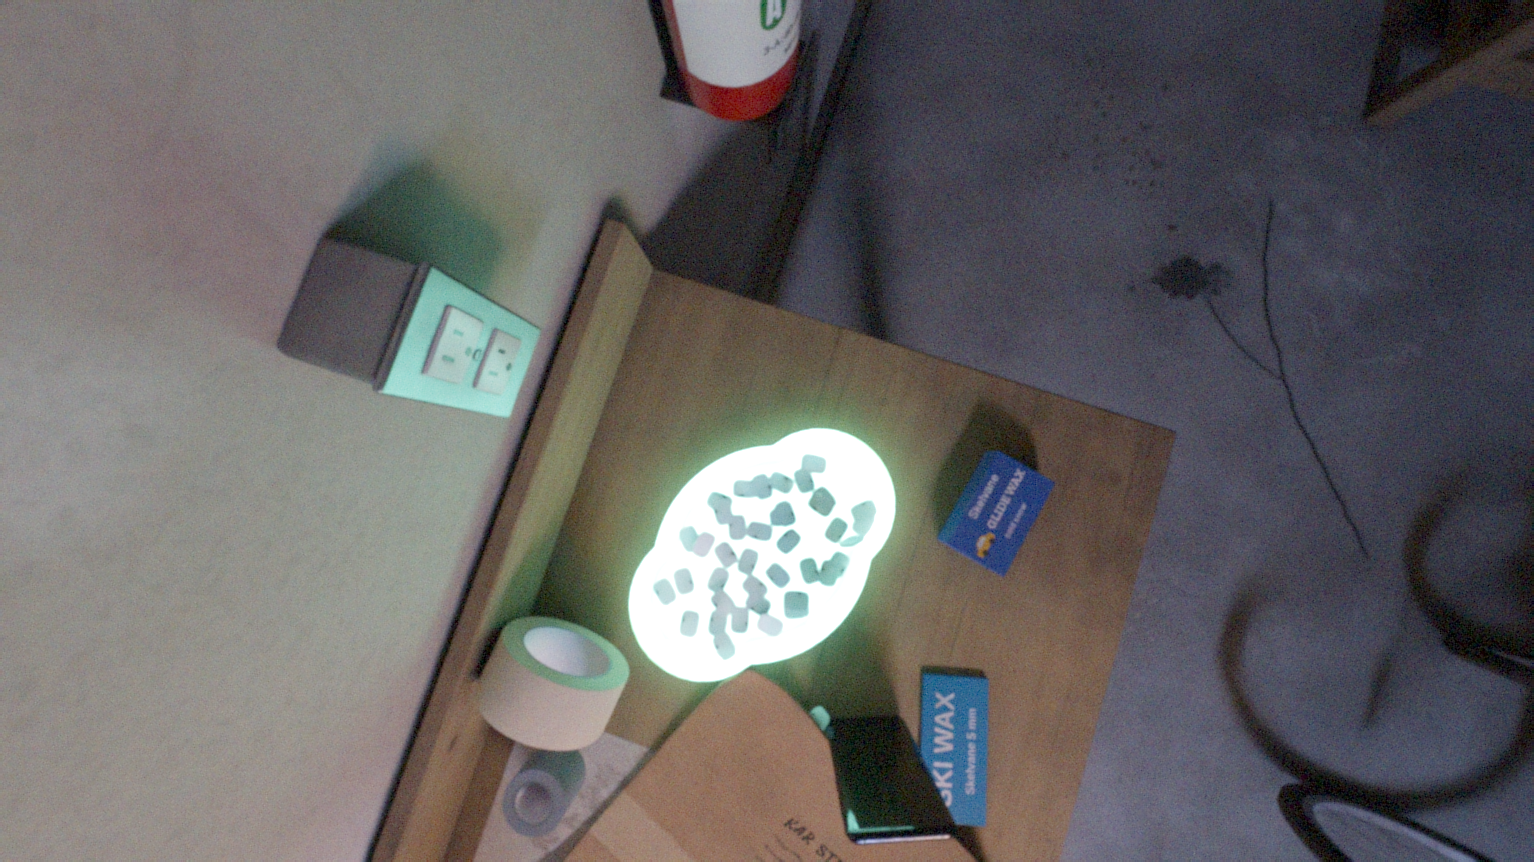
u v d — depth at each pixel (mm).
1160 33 1469
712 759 501
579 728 421
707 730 501
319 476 265
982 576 511
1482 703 1287
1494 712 1285
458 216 301
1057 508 514
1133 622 1335
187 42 166
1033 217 1437
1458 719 1286
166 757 234
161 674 221
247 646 256
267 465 237
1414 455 1344
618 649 518
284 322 224
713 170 744
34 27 136
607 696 434
